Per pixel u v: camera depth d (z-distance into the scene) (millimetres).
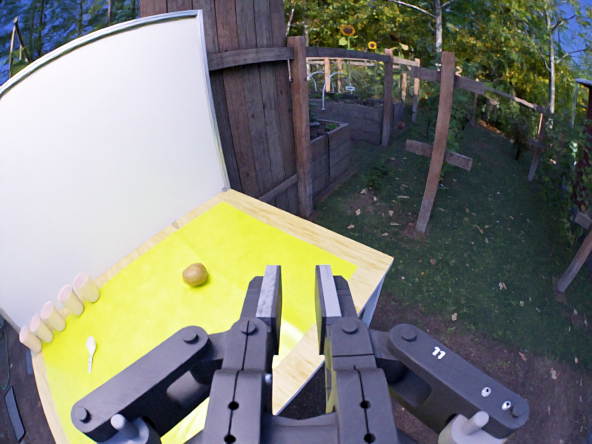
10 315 314
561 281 1065
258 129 1400
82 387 351
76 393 327
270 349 75
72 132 465
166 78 666
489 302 1243
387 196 2294
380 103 3693
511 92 5790
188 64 705
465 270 1493
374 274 675
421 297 1381
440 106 1232
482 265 1497
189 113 811
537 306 1085
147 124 692
